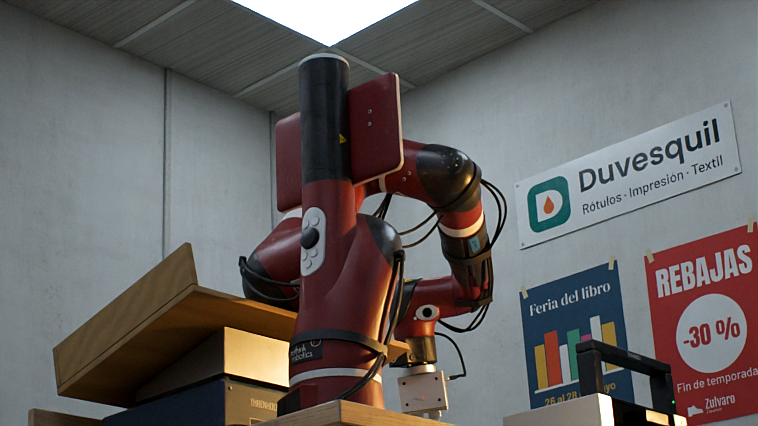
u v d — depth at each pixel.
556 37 5.080
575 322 4.702
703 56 4.605
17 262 4.519
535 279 4.871
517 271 4.937
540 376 4.749
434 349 2.786
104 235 4.828
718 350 4.294
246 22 5.002
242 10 4.923
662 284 4.496
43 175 4.703
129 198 4.964
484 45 5.244
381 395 1.956
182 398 2.067
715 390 4.267
